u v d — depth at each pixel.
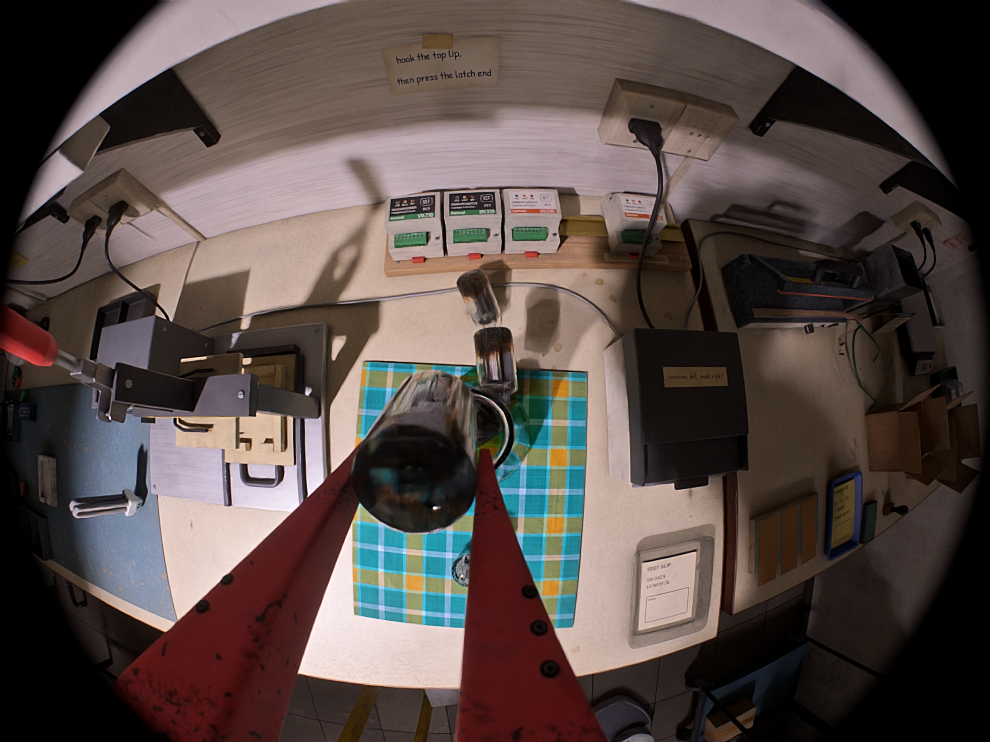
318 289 0.451
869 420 0.472
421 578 0.378
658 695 1.074
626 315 0.459
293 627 0.055
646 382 0.330
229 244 0.464
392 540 0.386
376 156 0.387
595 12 0.203
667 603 0.377
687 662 1.113
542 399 0.427
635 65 0.259
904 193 0.318
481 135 0.372
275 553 0.064
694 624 0.373
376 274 0.458
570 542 0.393
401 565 0.380
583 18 0.211
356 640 0.358
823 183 0.379
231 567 0.365
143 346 0.286
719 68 0.239
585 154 0.409
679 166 0.412
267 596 0.053
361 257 0.463
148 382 0.197
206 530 0.373
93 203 0.252
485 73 0.277
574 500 0.404
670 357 0.336
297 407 0.349
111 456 0.378
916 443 0.334
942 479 0.342
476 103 0.321
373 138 0.355
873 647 0.622
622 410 0.374
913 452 0.342
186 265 0.455
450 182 0.460
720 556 0.395
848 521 0.434
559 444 0.417
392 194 0.471
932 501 0.570
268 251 0.462
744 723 0.817
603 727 0.995
